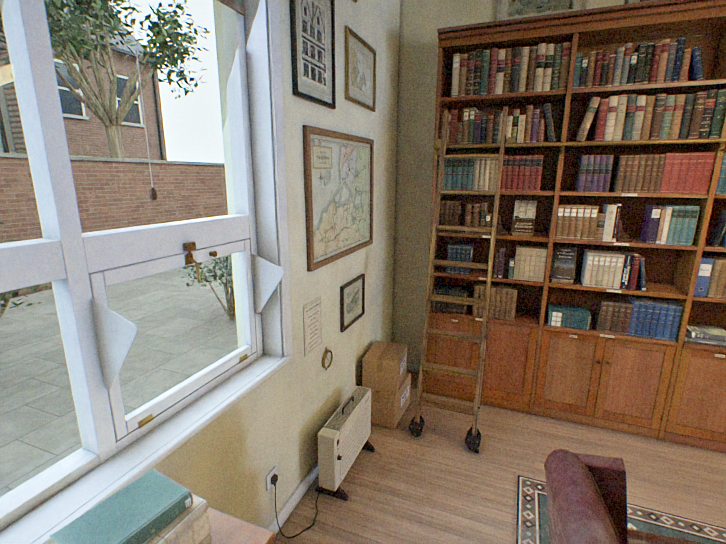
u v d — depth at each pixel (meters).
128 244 1.303
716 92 2.376
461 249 3.137
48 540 1.014
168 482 1.046
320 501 2.333
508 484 2.469
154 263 1.400
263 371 1.891
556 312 2.984
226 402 1.631
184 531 0.982
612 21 2.456
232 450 1.732
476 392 2.730
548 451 2.769
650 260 2.950
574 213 2.790
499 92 2.803
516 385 3.203
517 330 3.097
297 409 2.246
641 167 2.588
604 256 2.786
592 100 2.609
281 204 1.878
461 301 2.764
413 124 3.392
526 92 2.724
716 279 2.579
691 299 2.631
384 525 2.175
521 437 2.916
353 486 2.447
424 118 3.348
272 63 1.715
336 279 2.571
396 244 3.685
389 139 3.283
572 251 2.966
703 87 2.440
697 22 2.362
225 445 1.685
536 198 3.141
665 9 2.332
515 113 2.796
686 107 2.446
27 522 1.063
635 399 2.900
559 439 2.896
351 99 2.478
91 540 0.878
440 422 3.090
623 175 2.637
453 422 3.091
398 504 2.315
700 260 2.569
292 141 1.943
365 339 3.195
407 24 3.236
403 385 3.112
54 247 1.096
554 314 2.992
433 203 3.119
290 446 2.211
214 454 1.625
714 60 2.578
